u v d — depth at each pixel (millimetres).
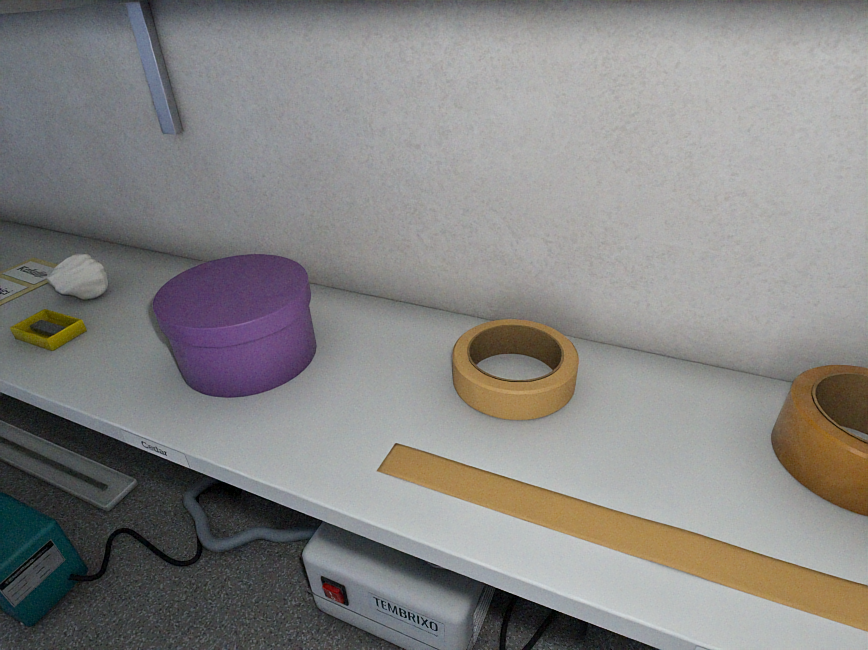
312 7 456
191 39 521
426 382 469
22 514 670
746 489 363
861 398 391
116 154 650
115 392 472
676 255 440
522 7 392
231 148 572
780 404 431
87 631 665
